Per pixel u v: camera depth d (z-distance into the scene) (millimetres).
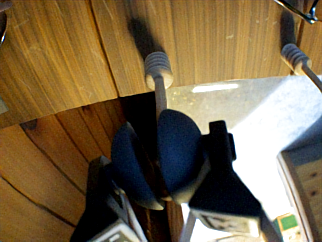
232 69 167
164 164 66
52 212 268
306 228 1309
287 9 122
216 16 128
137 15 121
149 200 70
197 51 150
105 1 107
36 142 262
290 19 130
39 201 238
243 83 1119
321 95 1264
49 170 286
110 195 73
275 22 132
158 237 1241
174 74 164
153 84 138
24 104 155
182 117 77
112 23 121
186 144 69
